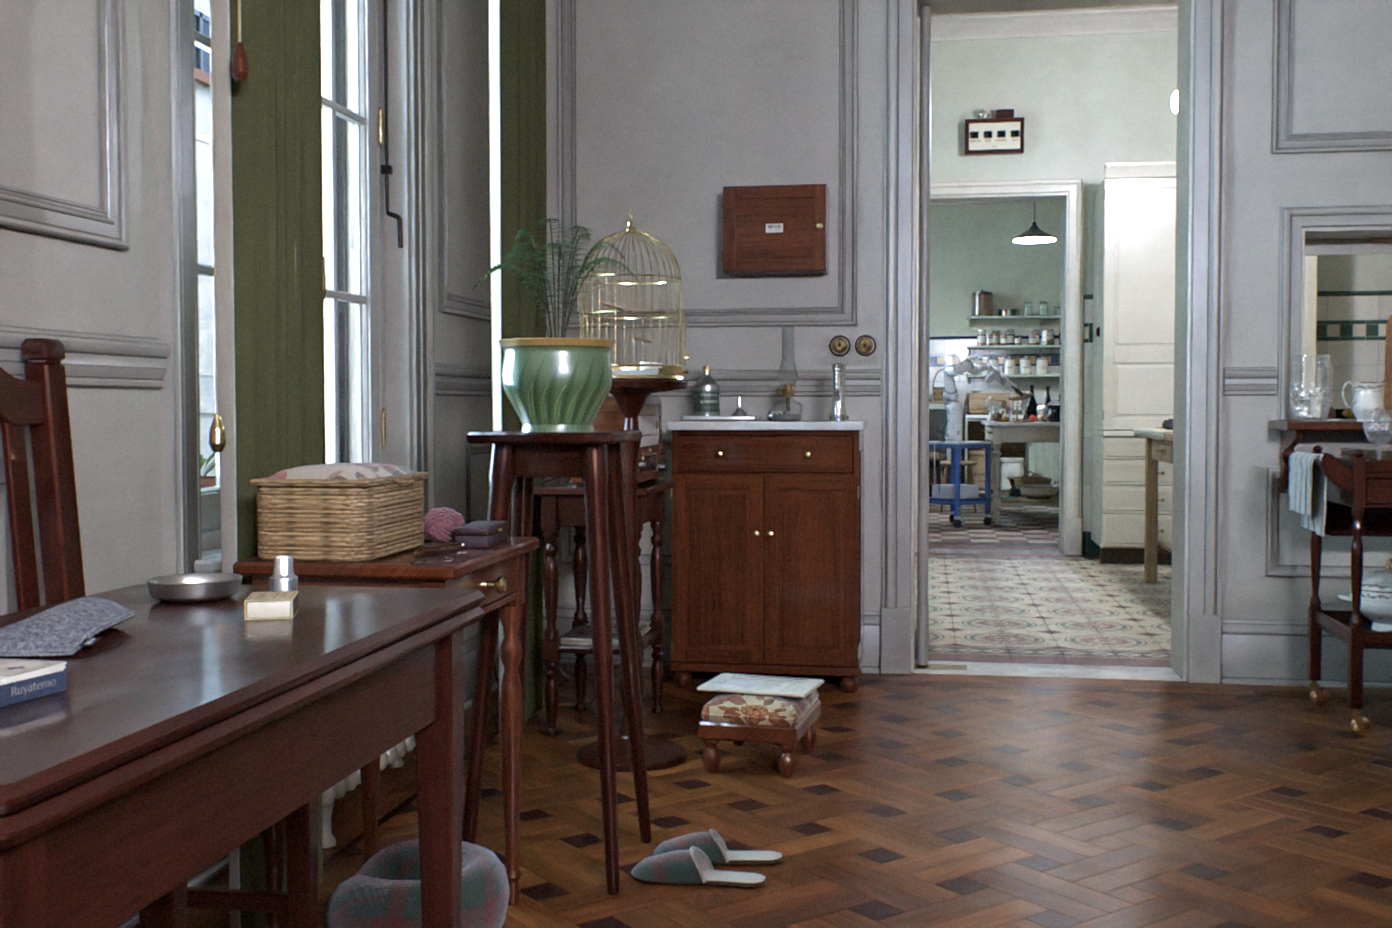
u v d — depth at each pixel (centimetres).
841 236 493.9
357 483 223.2
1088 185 879.5
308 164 264.9
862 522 473.9
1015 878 280.1
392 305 395.6
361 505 224.1
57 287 235.1
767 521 460.3
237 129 240.2
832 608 458.0
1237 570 476.7
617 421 393.5
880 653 494.1
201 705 98.6
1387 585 414.4
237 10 239.6
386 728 139.5
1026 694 458.6
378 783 269.9
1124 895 270.3
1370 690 464.6
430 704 152.0
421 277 399.6
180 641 125.5
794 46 494.8
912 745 389.9
